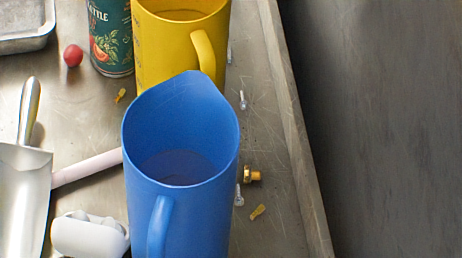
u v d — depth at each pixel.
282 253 0.981
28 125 1.031
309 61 1.074
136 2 0.968
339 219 0.974
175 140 0.940
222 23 0.984
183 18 1.085
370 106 0.838
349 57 0.900
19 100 1.096
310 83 1.075
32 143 1.056
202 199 0.839
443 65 0.651
